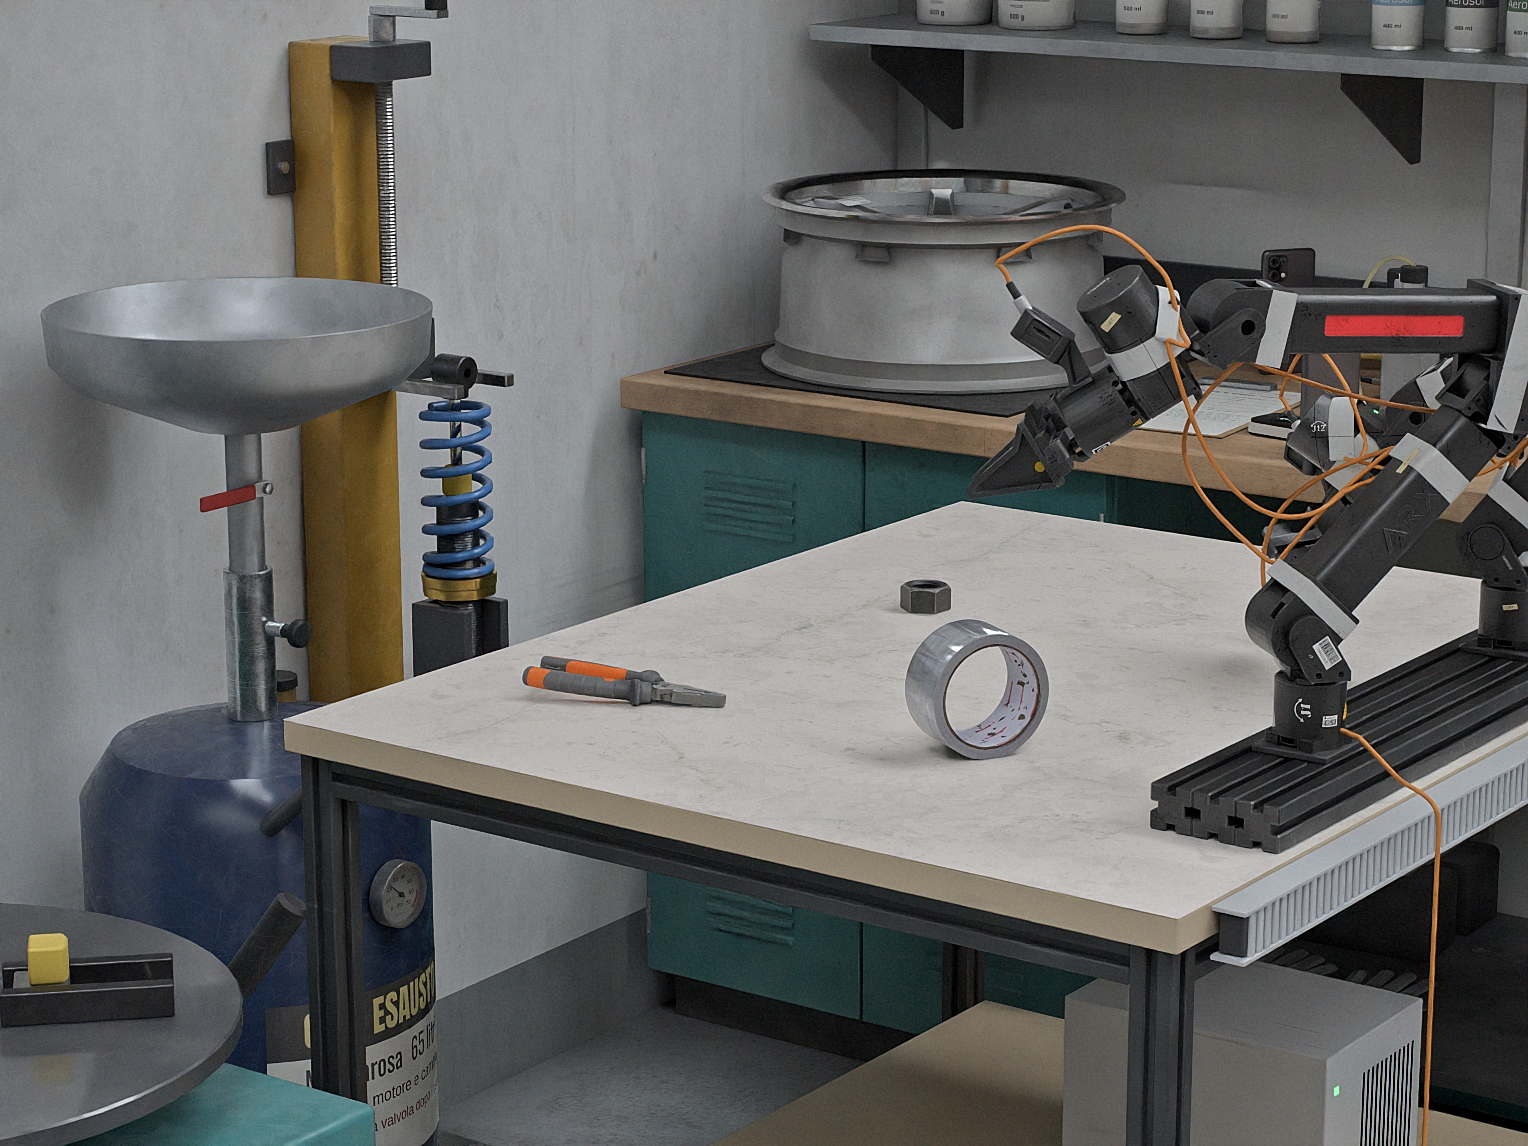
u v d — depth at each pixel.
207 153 3.929
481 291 4.352
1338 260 4.712
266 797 3.603
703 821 2.965
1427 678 3.221
